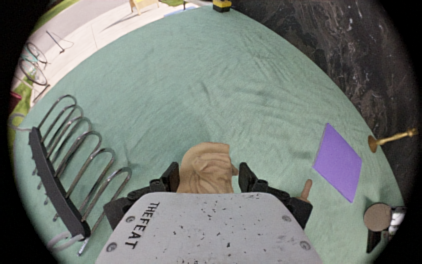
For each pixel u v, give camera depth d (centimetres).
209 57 37.1
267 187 9.6
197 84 32.9
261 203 6.7
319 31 33.4
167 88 31.7
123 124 27.2
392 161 28.9
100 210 19.6
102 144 24.9
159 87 31.6
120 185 22.4
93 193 20.6
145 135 26.9
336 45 31.7
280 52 42.6
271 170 26.8
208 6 53.4
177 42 38.9
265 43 43.6
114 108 28.4
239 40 42.2
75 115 26.3
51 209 16.0
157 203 6.4
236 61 37.5
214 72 34.9
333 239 20.6
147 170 24.4
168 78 32.9
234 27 45.9
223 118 30.1
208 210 6.0
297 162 27.9
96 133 21.8
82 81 30.6
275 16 42.4
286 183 26.0
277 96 34.2
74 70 32.1
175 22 44.4
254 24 49.2
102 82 30.9
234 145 28.1
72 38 164.1
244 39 42.9
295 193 25.2
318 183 26.4
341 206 24.2
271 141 29.2
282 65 39.7
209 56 37.3
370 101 31.1
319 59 41.0
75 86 29.7
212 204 6.6
